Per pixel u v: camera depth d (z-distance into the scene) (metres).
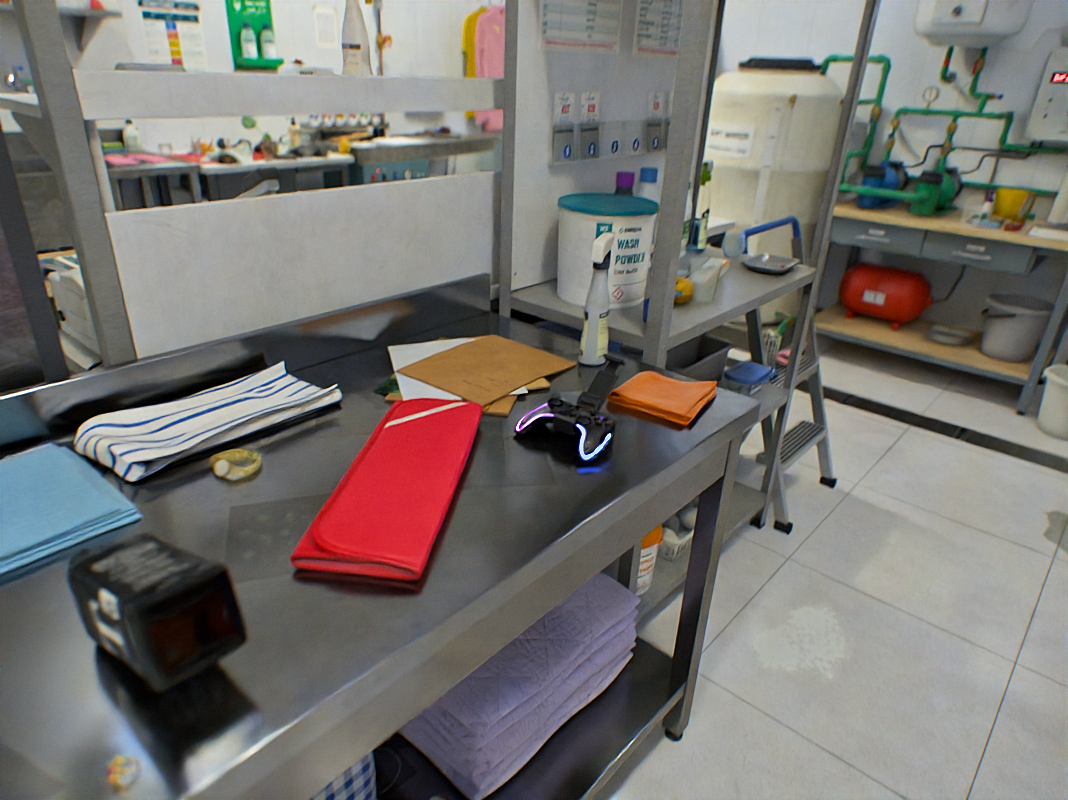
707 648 1.884
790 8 3.878
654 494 1.054
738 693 1.754
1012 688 1.805
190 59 3.668
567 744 1.379
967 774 1.579
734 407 1.247
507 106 1.519
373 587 0.792
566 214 1.584
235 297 1.263
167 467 1.002
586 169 1.779
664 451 1.095
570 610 1.444
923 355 3.458
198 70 3.712
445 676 0.820
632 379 1.298
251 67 3.900
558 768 1.332
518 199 1.628
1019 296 3.413
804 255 2.447
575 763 1.342
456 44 4.880
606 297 1.352
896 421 3.160
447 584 0.801
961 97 3.495
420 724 1.311
